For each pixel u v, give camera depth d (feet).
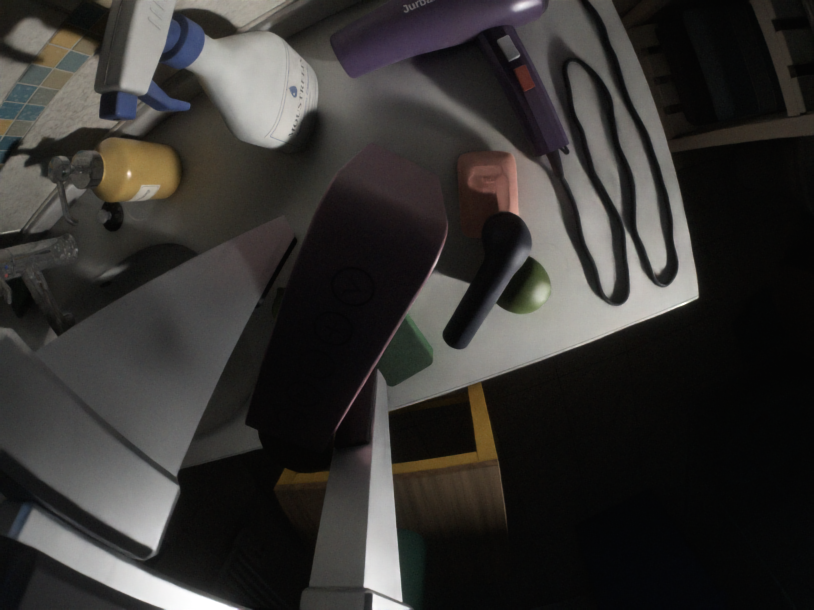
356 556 0.271
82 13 0.522
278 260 0.286
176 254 1.799
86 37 0.606
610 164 1.178
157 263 1.817
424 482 1.721
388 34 0.932
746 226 3.558
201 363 0.178
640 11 1.633
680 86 1.856
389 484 0.363
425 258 0.245
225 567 3.860
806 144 1.927
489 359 1.473
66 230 1.427
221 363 0.193
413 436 4.923
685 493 5.002
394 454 5.053
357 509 0.306
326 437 0.355
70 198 1.300
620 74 1.040
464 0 0.833
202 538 3.982
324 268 0.249
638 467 4.867
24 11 0.389
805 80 0.866
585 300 1.359
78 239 1.439
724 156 3.324
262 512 5.296
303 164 1.275
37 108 0.710
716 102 1.700
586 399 4.543
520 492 5.139
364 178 0.249
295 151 1.224
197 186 1.324
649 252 1.269
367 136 1.226
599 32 1.008
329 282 0.255
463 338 1.248
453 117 1.181
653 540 4.133
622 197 1.213
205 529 4.098
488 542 1.845
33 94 0.650
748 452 3.111
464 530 1.821
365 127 1.215
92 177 0.898
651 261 1.280
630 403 4.516
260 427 0.353
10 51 0.455
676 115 1.974
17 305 1.504
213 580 3.807
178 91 1.085
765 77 1.511
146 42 0.432
